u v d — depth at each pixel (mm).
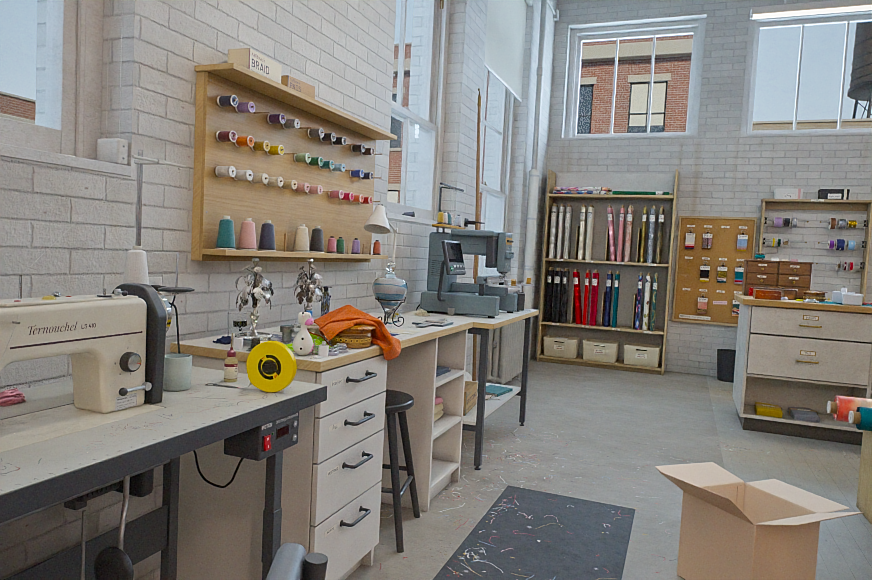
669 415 4752
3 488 901
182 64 1998
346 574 2170
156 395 1404
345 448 1980
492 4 5049
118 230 1816
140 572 1980
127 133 1842
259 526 1912
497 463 3450
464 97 4448
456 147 4422
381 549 2391
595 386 5707
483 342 3287
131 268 1603
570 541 2529
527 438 3956
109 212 1784
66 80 1782
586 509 2863
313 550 1848
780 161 6290
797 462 3746
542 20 6142
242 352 1902
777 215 6315
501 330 5122
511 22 5588
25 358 1133
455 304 3559
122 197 1821
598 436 4084
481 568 2275
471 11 4462
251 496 1919
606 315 6654
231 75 2077
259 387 1571
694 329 6632
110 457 1051
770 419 4332
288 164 2481
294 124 2396
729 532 2103
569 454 3675
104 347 1284
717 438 4181
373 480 2183
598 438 4038
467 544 2457
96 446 1101
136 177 1862
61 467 993
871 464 2914
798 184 6240
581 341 7050
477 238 3686
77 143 1815
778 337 4281
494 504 2866
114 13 1845
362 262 3206
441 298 3527
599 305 6966
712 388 5894
